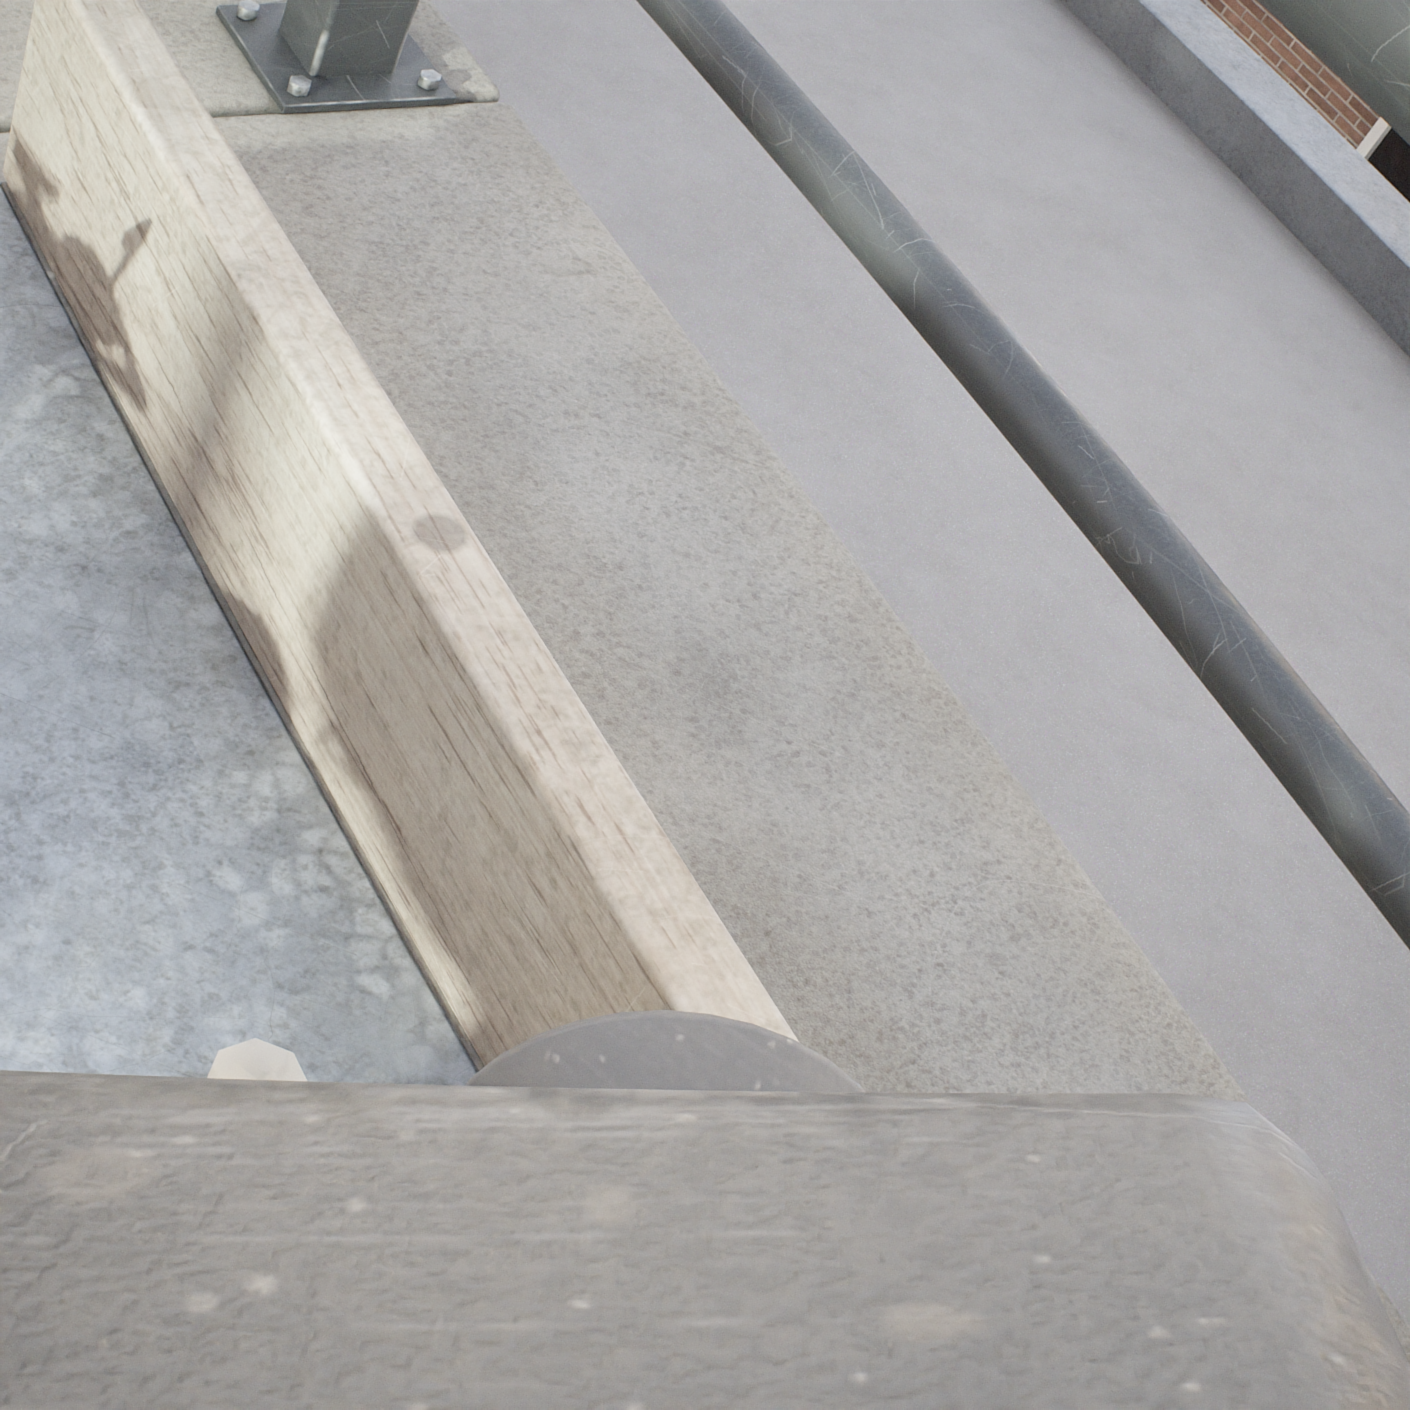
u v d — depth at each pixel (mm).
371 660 495
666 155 2315
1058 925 719
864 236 638
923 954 692
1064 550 2094
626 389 824
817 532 806
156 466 580
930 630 1957
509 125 914
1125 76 2797
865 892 701
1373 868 533
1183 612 569
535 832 449
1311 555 2227
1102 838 1858
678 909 432
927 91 2592
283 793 529
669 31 692
